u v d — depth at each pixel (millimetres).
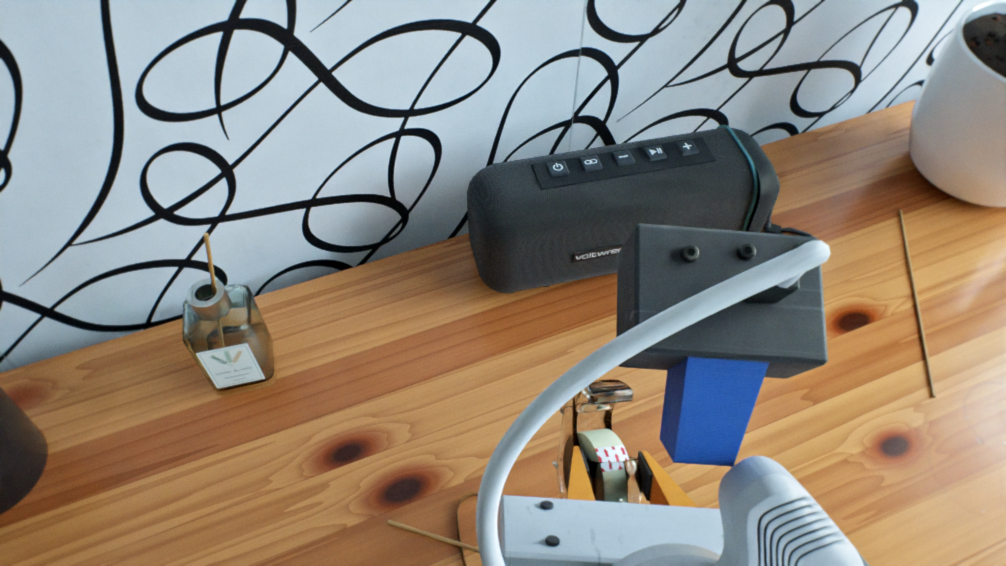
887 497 509
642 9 587
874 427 543
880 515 501
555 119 644
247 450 527
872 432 541
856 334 596
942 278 635
